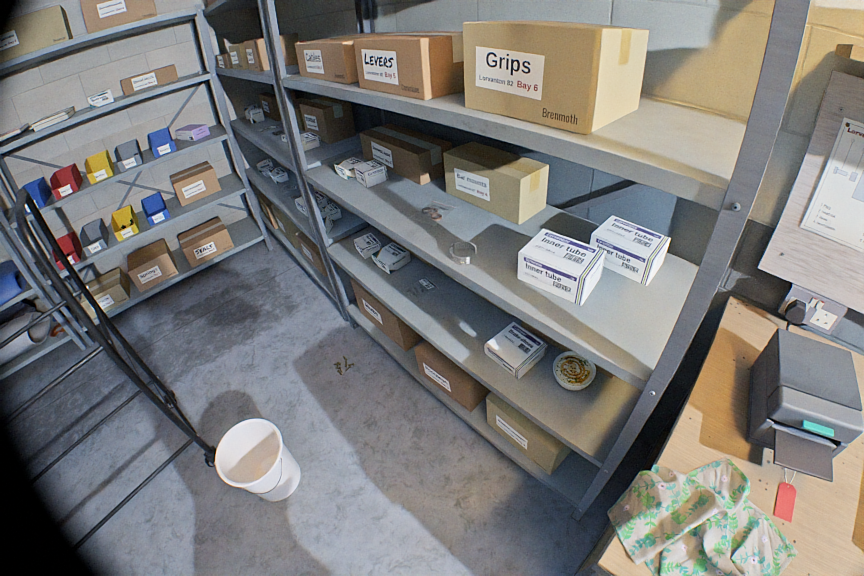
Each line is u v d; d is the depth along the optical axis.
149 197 1.922
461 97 0.760
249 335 1.843
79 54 1.384
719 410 0.600
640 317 0.754
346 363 1.723
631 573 0.387
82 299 1.577
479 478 1.274
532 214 1.105
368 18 1.373
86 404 1.286
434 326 1.255
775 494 0.447
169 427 1.302
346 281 2.043
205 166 2.162
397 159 1.334
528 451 1.182
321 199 1.932
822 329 0.693
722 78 0.692
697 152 0.497
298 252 2.276
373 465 1.300
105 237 1.650
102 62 1.513
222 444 1.071
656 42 0.754
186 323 1.875
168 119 1.980
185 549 0.884
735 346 0.726
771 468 0.486
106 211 1.816
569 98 0.532
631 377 0.638
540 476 1.152
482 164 1.074
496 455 1.356
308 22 1.776
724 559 0.360
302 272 2.332
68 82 1.388
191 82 1.719
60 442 1.071
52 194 1.394
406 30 1.290
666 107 0.724
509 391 1.036
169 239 2.240
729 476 0.484
